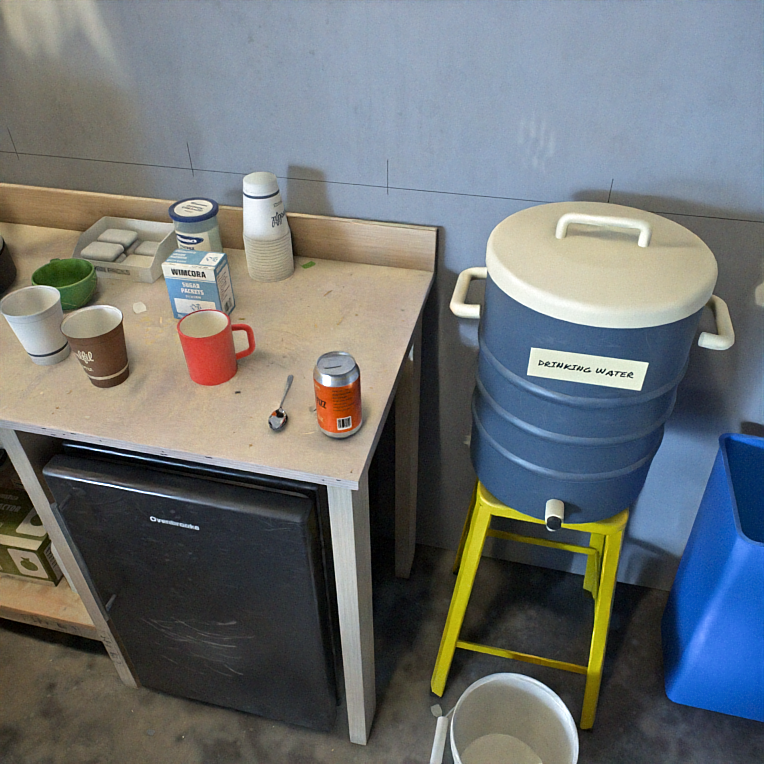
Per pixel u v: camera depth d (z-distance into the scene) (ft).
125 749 5.062
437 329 4.897
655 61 3.532
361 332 3.986
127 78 4.265
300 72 3.992
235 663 4.654
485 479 4.088
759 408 4.679
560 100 3.756
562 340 3.163
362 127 4.109
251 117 4.234
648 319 3.011
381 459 5.877
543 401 3.420
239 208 4.599
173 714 5.258
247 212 4.179
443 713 5.249
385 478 6.017
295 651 4.350
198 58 4.082
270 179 4.114
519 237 3.440
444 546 6.415
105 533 4.000
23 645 5.706
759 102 3.538
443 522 6.203
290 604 4.010
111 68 4.249
